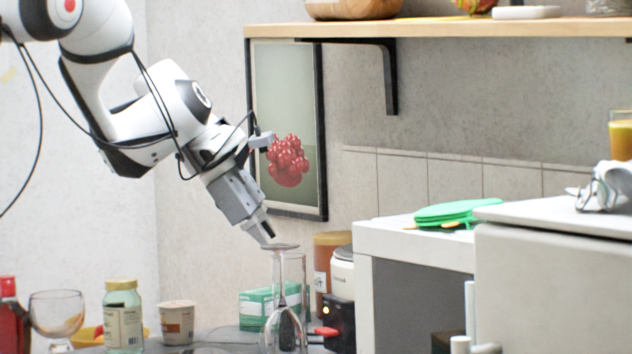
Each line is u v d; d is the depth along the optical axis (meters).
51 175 3.674
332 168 3.212
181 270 3.744
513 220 1.805
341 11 2.789
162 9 3.708
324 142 3.218
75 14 2.289
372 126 3.091
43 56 3.645
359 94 3.116
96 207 3.739
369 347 2.379
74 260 3.717
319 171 3.221
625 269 1.663
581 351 1.728
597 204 1.848
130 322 2.798
